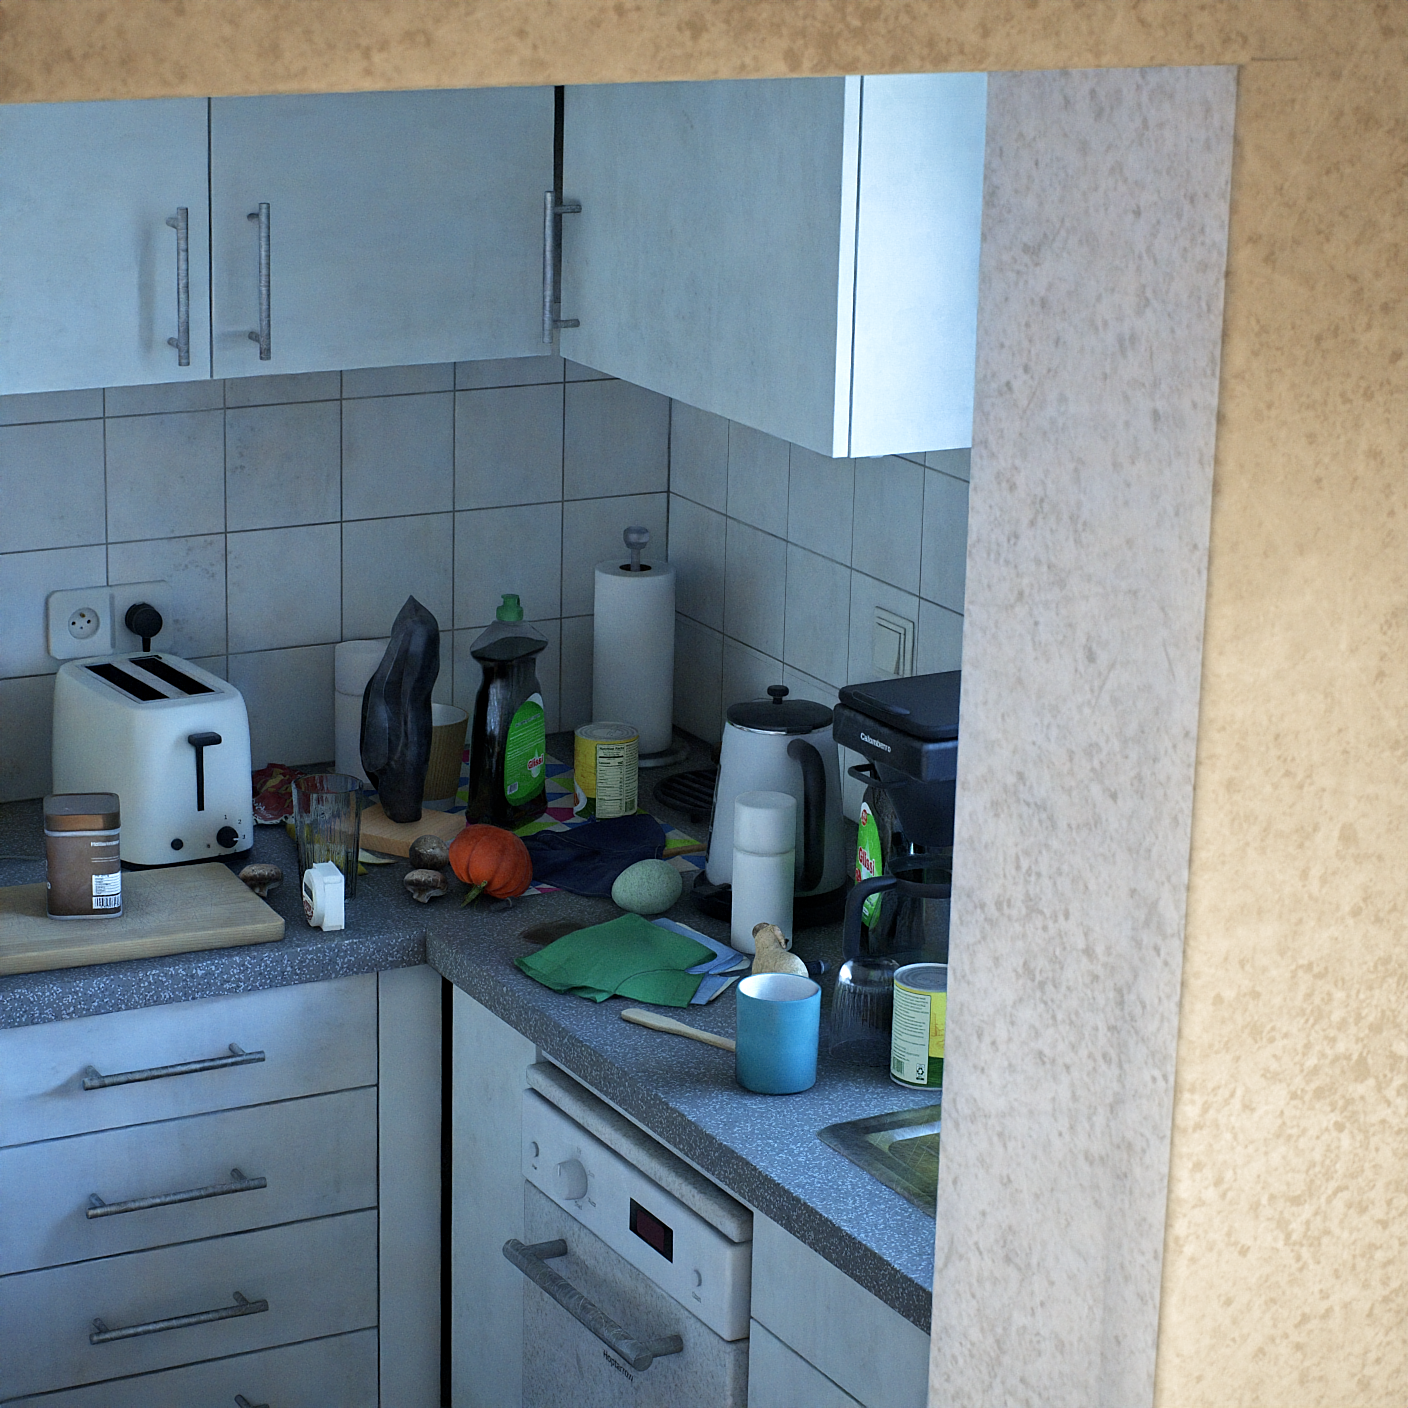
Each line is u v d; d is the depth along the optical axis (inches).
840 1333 127.72
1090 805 39.93
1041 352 39.80
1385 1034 40.18
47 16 29.91
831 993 146.04
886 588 163.42
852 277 139.42
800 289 141.77
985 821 41.82
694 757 177.87
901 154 139.04
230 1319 154.21
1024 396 40.17
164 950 148.08
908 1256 121.52
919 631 161.32
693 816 167.42
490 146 157.31
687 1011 143.63
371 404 171.79
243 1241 153.58
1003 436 40.61
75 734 160.49
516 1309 152.37
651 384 153.66
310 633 173.23
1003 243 40.16
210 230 152.16
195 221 151.57
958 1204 43.27
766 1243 131.90
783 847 149.26
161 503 167.83
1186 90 36.91
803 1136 131.46
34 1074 146.88
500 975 147.09
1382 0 36.60
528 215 159.03
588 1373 145.13
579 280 158.55
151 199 150.38
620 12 32.45
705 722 180.14
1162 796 38.65
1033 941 41.25
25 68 29.91
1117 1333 40.55
